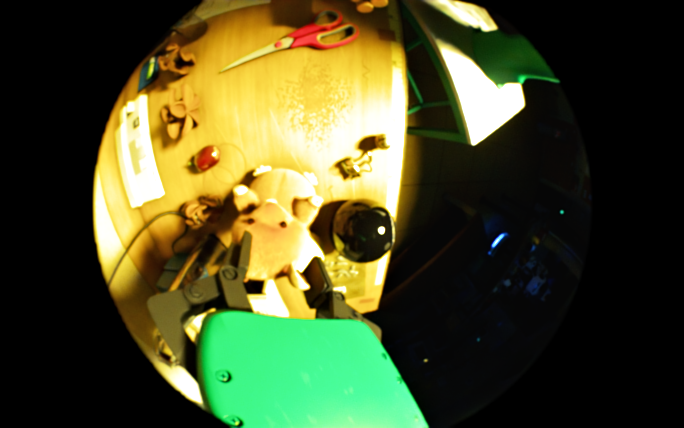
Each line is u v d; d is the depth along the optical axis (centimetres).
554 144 117.8
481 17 13.4
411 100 99.3
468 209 113.3
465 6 12.3
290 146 23.1
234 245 9.8
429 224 155.1
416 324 256.4
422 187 133.5
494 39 13.0
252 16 11.7
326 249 33.0
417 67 87.8
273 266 12.4
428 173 128.6
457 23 16.3
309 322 7.0
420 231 156.6
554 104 92.6
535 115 120.7
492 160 137.3
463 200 151.8
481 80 23.7
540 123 121.9
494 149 131.5
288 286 36.2
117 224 12.0
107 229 9.3
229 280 6.8
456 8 13.5
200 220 20.8
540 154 156.8
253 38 14.1
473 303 311.2
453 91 26.1
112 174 10.3
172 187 20.7
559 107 81.9
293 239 14.3
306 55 17.4
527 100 107.9
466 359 215.9
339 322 8.1
